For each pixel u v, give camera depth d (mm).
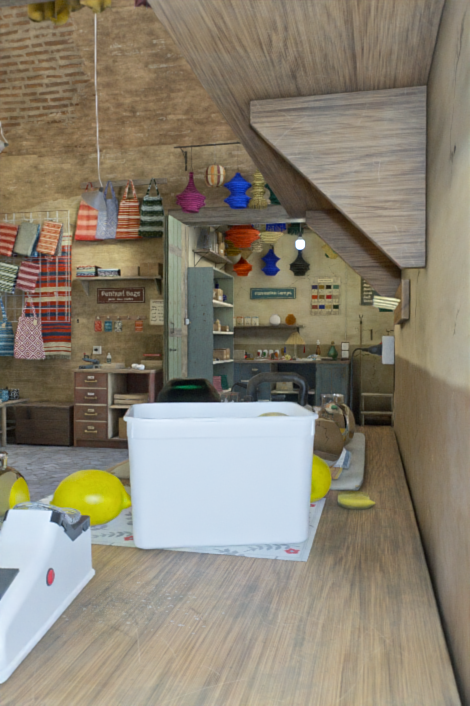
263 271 7893
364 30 605
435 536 617
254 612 542
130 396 6053
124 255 6536
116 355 6573
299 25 595
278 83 729
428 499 695
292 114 768
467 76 424
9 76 6575
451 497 495
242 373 7597
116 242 6554
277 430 705
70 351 6664
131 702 406
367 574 631
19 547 518
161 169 6418
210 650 475
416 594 581
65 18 2383
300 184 1197
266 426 704
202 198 6089
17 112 6716
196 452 697
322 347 7968
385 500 925
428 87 726
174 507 698
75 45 6241
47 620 510
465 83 433
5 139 6812
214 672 443
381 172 745
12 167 6804
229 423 699
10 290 6450
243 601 564
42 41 6283
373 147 747
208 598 571
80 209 6521
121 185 6501
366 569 644
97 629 509
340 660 460
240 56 660
